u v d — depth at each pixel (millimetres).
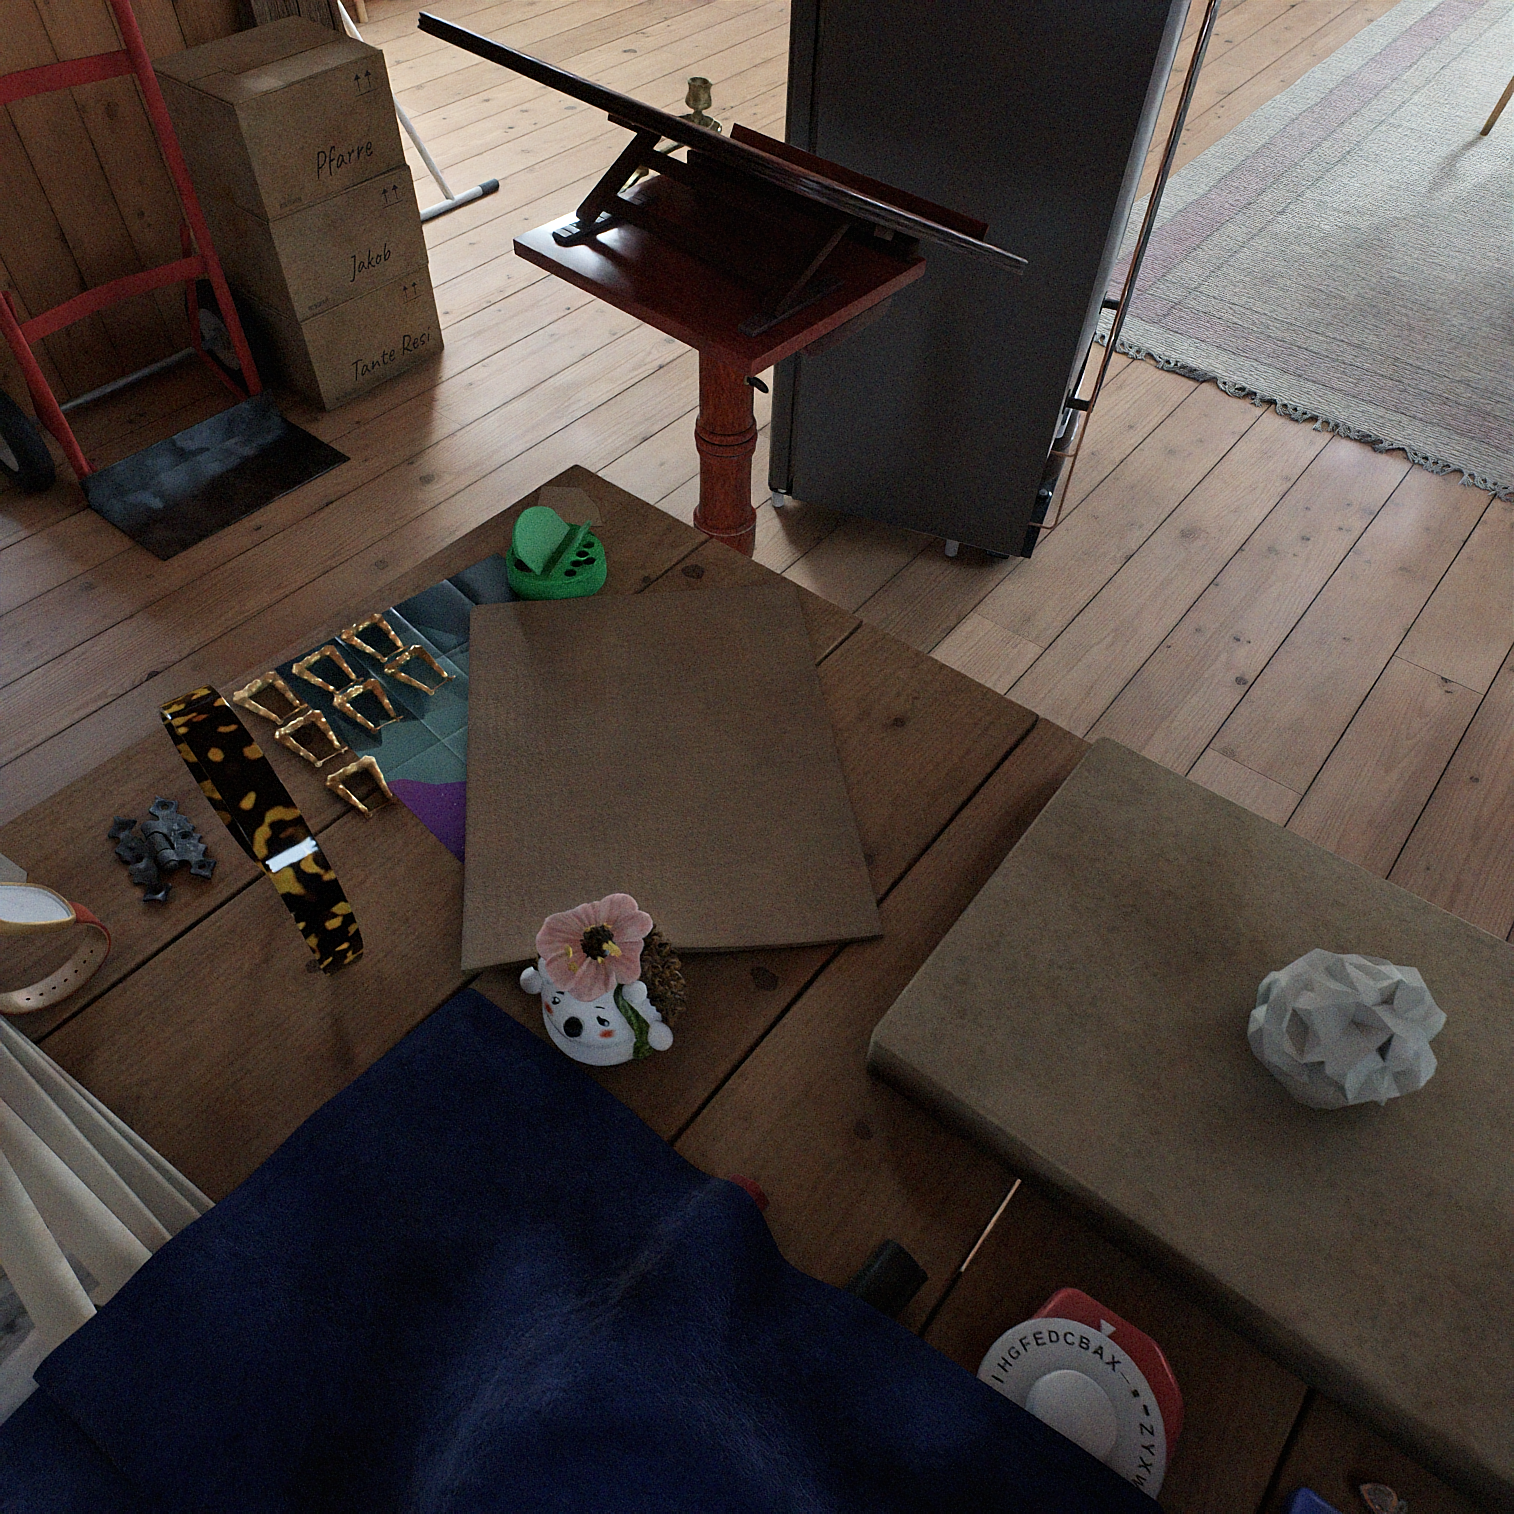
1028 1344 443
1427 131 3192
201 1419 422
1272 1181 490
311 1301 461
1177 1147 498
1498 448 2228
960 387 1741
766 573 787
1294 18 3765
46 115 1898
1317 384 2360
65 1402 424
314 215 1989
